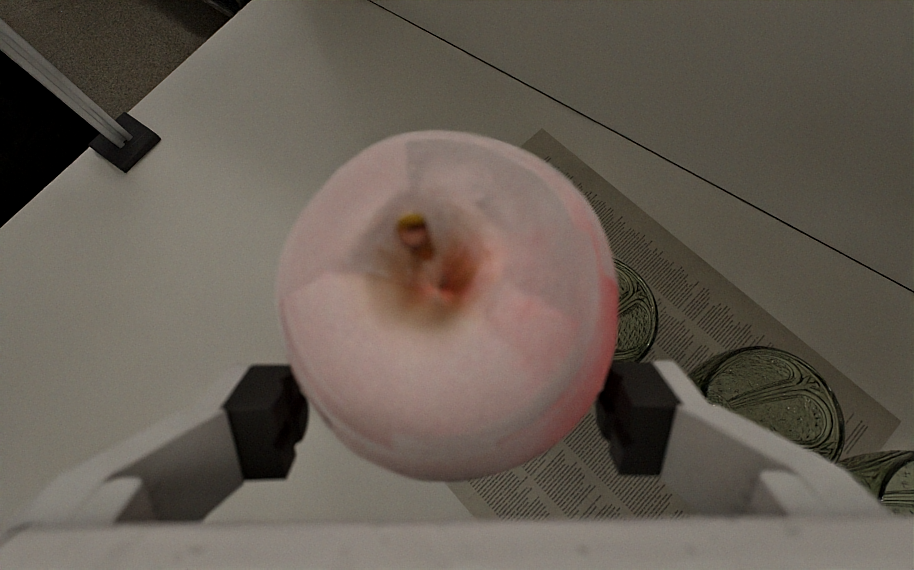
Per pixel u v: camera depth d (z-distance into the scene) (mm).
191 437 78
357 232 68
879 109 362
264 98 584
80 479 66
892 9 309
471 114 567
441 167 70
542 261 65
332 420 72
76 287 509
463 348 62
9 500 440
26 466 450
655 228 511
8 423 464
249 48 611
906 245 442
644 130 524
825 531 50
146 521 66
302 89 587
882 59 334
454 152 73
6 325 497
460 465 72
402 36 610
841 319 473
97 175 554
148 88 1656
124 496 63
